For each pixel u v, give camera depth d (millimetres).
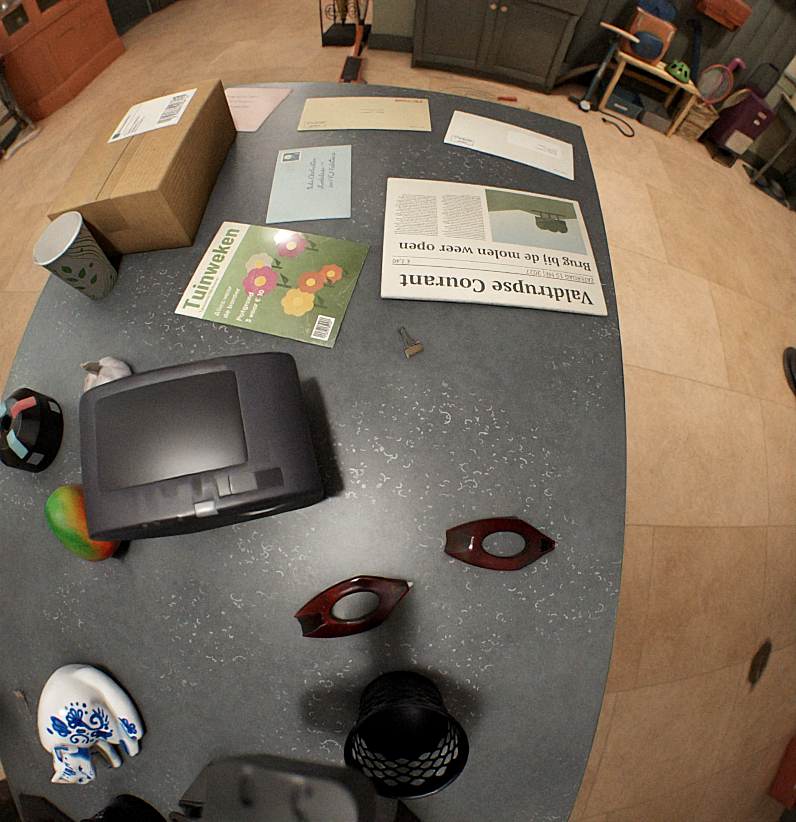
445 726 278
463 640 330
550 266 450
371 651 321
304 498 261
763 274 1616
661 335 1382
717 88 1428
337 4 1668
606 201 1581
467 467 379
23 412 293
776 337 1486
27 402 301
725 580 1114
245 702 292
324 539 348
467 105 557
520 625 338
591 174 531
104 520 204
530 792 279
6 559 290
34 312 384
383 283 421
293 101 530
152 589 314
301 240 437
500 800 275
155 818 210
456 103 556
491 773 287
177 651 299
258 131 501
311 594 332
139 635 297
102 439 218
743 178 1934
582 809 830
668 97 1785
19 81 1179
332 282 423
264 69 1745
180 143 346
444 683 316
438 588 343
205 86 385
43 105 1527
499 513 368
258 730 284
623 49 1473
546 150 533
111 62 1872
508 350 419
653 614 1068
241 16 2086
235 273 418
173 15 2210
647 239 1538
